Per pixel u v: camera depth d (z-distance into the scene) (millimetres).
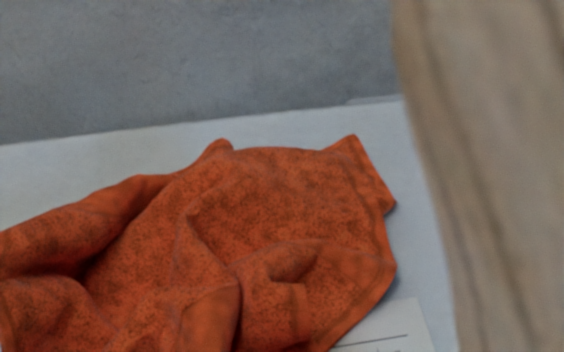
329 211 445
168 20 618
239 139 542
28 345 361
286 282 400
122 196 432
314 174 464
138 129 563
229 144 487
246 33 637
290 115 560
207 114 680
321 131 542
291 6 620
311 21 634
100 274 428
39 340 369
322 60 654
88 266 435
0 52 624
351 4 625
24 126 675
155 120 681
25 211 499
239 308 389
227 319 355
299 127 548
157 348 376
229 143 488
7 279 359
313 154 475
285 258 389
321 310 410
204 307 353
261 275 370
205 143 541
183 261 394
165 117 679
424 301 417
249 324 371
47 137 687
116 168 527
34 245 368
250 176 430
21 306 355
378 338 399
